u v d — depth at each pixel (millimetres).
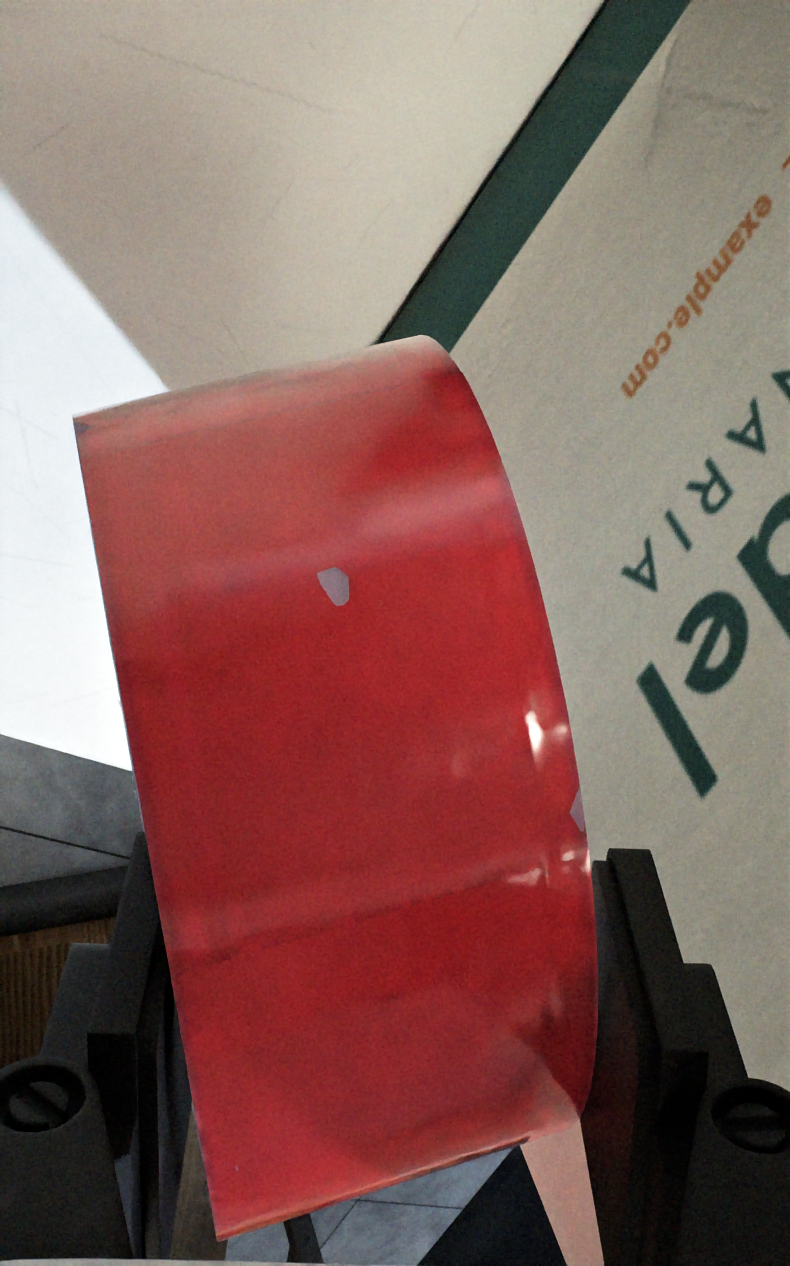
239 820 165
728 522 249
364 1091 176
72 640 348
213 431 186
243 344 320
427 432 184
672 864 241
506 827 171
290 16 283
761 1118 155
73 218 290
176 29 276
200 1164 1736
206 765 165
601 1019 185
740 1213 142
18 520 324
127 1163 155
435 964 172
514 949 174
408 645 171
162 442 185
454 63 300
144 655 167
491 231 311
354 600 172
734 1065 171
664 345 270
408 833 169
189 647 168
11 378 304
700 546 252
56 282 296
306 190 305
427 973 172
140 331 309
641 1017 165
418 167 311
